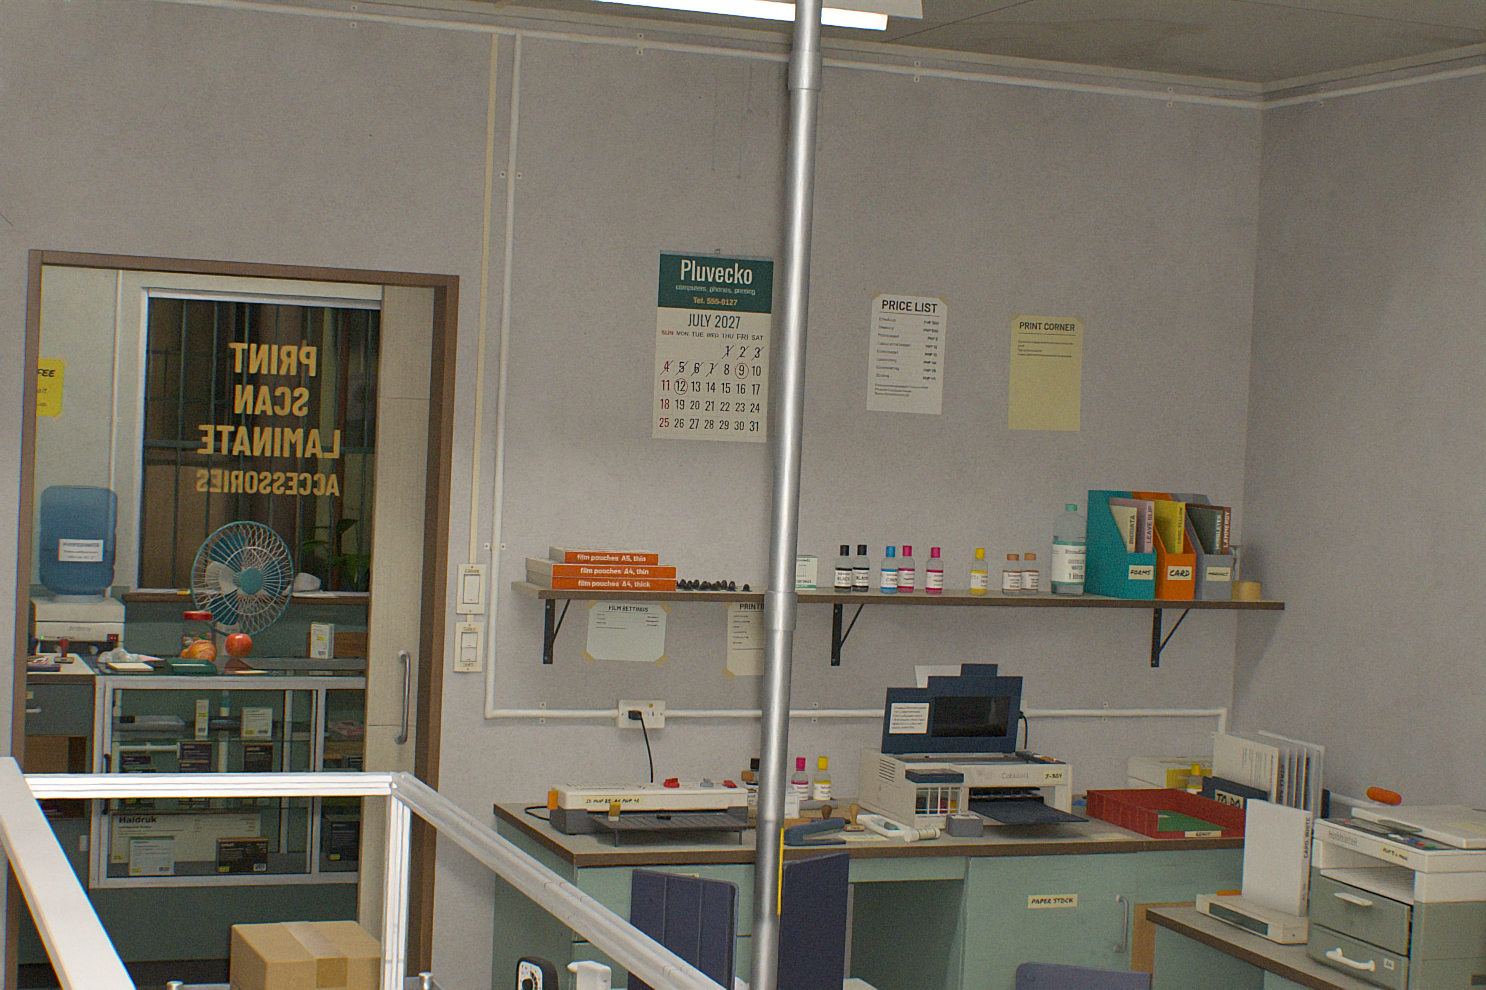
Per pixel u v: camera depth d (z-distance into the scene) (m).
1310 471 6.504
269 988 3.718
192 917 7.292
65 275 9.076
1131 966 6.017
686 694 6.258
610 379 6.147
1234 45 6.087
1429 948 5.097
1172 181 6.678
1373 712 6.212
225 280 9.283
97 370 9.133
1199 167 6.706
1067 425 6.599
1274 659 6.635
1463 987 5.132
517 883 1.992
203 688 7.275
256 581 8.960
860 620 6.417
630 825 5.605
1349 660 6.315
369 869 6.129
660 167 6.166
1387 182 6.223
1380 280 6.240
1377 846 5.240
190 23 5.744
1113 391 6.646
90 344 9.120
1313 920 5.426
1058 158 6.554
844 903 4.342
